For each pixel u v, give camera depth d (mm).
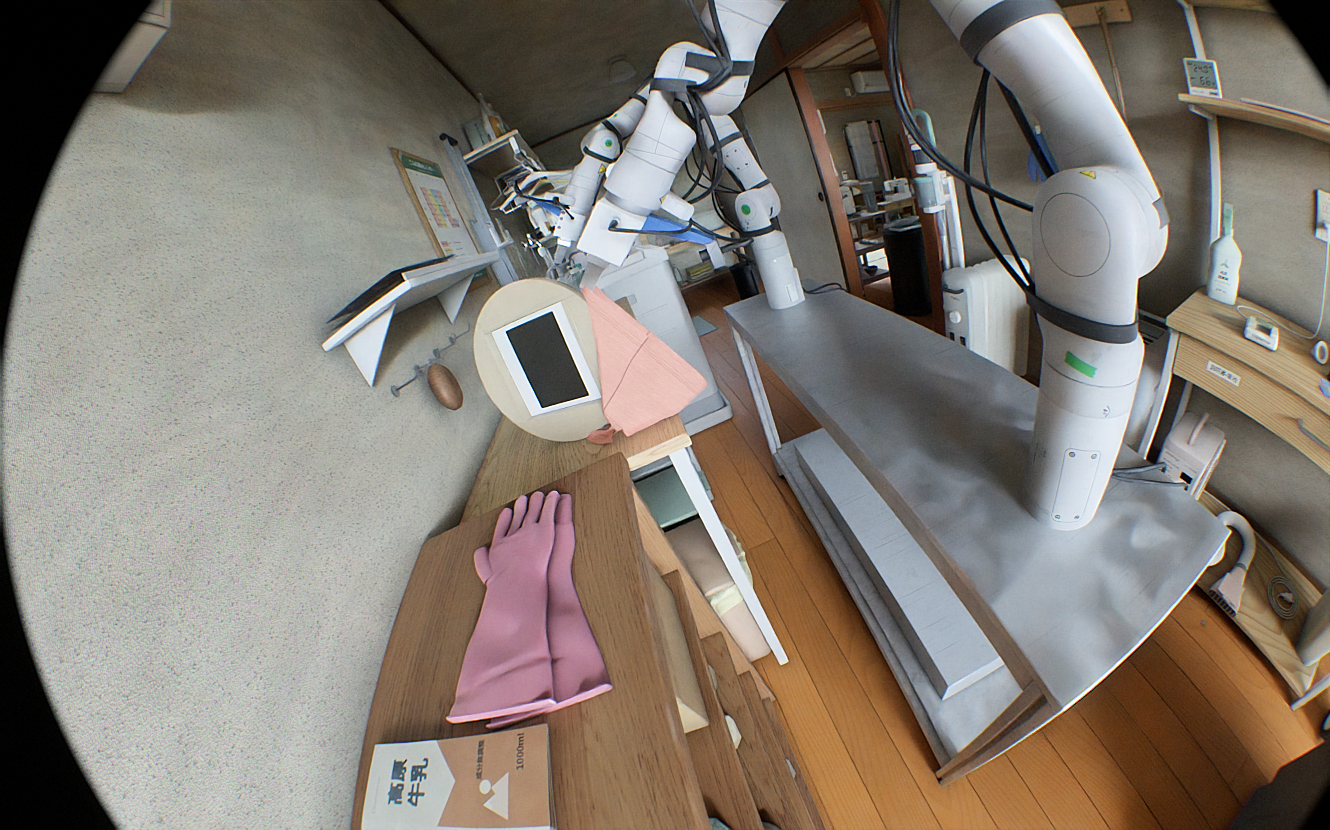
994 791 515
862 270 3046
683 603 501
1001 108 888
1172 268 612
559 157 3607
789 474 1396
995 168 1088
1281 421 259
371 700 251
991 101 905
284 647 189
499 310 541
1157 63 288
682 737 197
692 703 342
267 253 271
